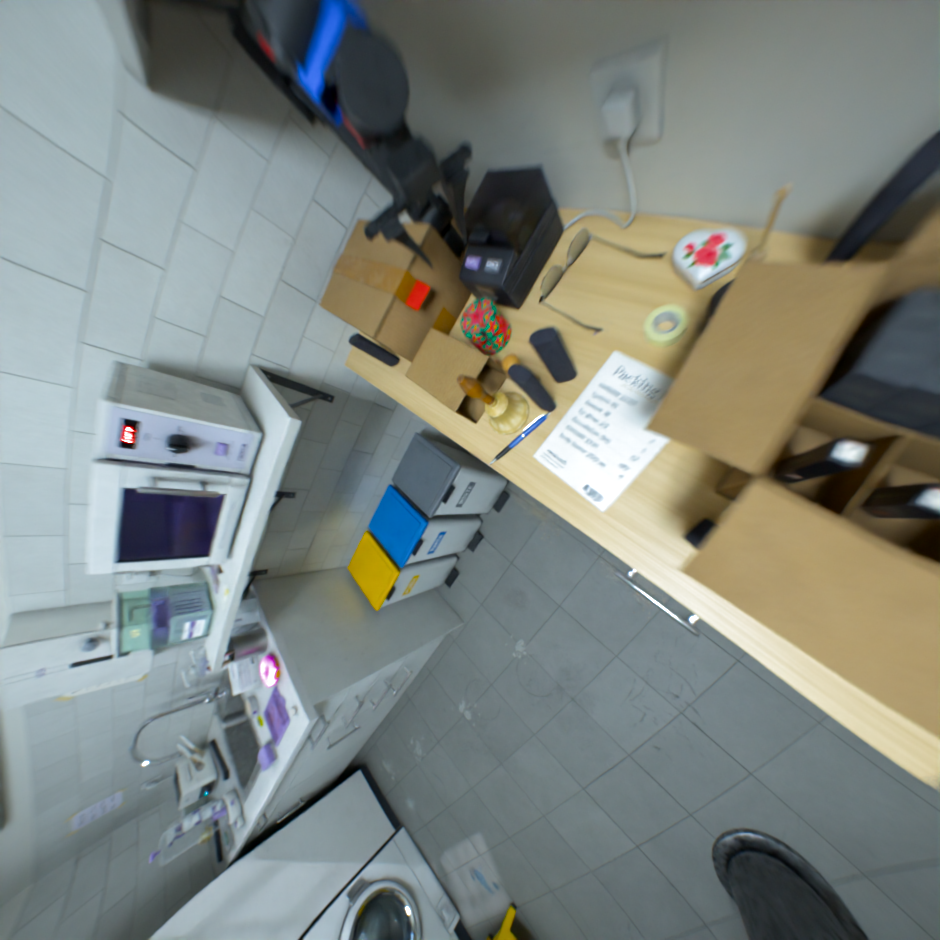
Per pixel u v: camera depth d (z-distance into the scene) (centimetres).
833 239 26.3
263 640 91.9
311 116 35.4
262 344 67.2
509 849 122.5
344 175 57.7
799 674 26.0
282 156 49.1
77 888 112.4
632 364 39.3
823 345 18.6
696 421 24.5
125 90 33.9
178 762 119.8
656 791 93.0
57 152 33.2
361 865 134.4
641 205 38.5
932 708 14.7
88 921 108.7
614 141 31.7
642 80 23.7
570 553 122.5
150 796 132.5
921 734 20.7
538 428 47.2
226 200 47.8
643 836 92.6
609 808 101.2
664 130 27.3
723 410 23.2
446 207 52.7
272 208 53.3
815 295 19.1
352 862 133.9
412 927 118.5
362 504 125.1
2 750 70.4
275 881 113.8
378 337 50.8
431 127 43.9
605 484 40.4
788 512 19.3
